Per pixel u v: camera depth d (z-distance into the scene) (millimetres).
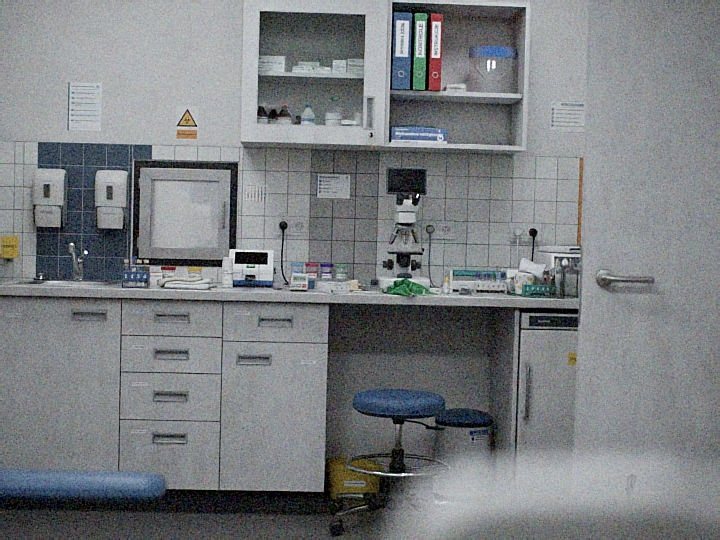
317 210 5440
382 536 4640
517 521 290
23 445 4854
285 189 5429
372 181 5446
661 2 3577
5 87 5360
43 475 2173
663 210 3604
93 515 4835
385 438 5506
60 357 4846
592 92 3579
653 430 3631
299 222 5437
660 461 3636
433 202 5463
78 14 5362
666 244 3609
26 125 5372
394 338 5489
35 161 5373
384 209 5454
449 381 5509
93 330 4848
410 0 5119
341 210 5445
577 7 5464
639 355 3619
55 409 4854
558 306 4891
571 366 4929
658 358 3622
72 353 4848
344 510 4656
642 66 3583
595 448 3625
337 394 5488
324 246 5448
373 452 5507
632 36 3578
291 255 5443
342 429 5495
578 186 5490
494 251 5485
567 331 4923
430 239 5438
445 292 5046
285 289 5056
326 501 5198
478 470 5220
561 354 4925
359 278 5462
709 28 3587
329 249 5450
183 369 4871
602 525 293
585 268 3600
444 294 5002
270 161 5421
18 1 5347
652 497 294
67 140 5383
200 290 4826
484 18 5428
